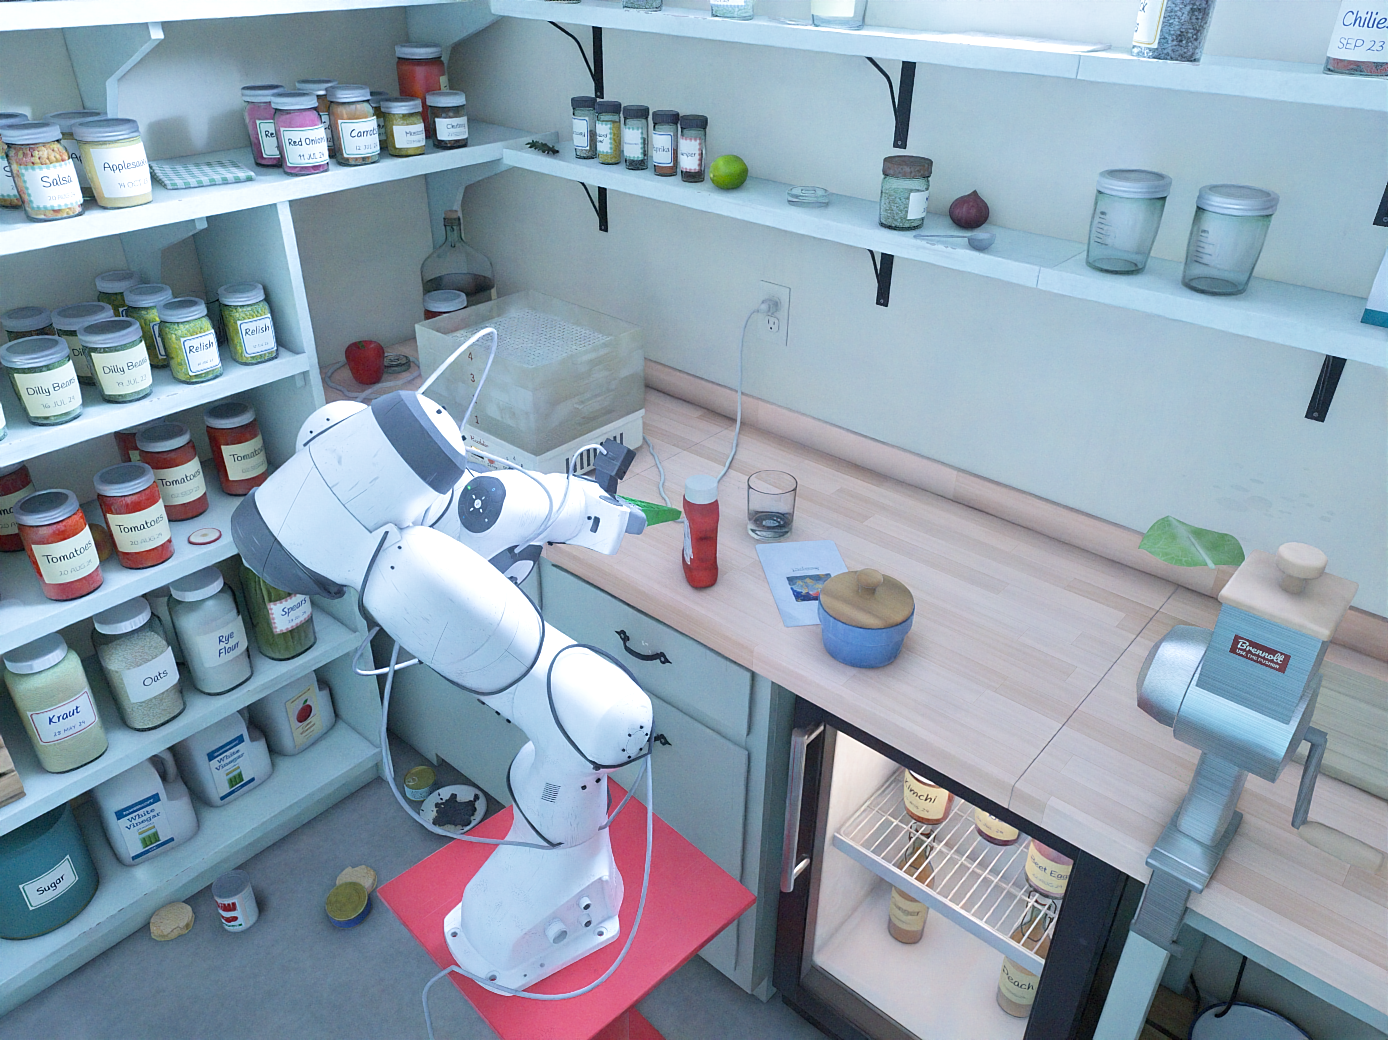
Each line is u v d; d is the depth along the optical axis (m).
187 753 2.157
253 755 2.237
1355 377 1.355
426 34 2.160
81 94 1.778
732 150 1.871
